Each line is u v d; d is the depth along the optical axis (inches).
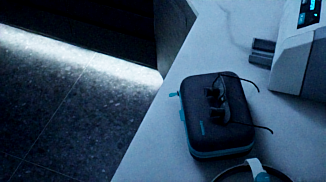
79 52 107.45
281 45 51.67
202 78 51.67
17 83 101.40
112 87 101.07
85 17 96.76
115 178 47.53
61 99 98.82
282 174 47.00
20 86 100.88
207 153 47.13
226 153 47.74
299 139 50.81
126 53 99.88
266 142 50.51
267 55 57.53
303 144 50.42
